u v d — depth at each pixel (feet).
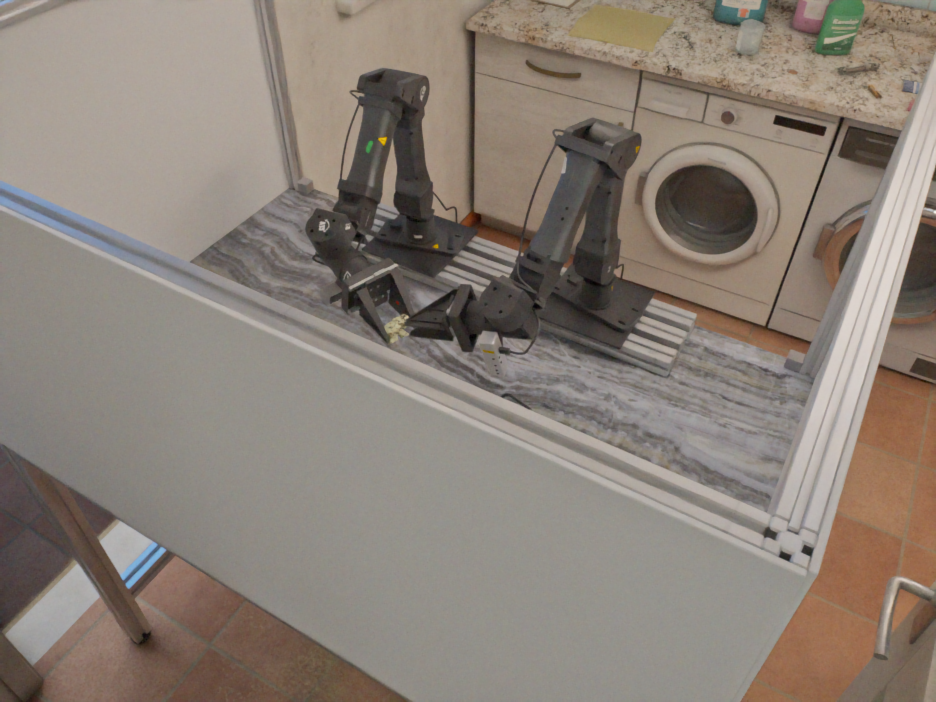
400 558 2.604
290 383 2.260
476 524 2.197
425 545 2.447
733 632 1.868
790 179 8.008
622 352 4.957
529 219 10.087
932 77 3.240
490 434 1.892
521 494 1.983
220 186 5.719
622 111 8.490
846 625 6.674
